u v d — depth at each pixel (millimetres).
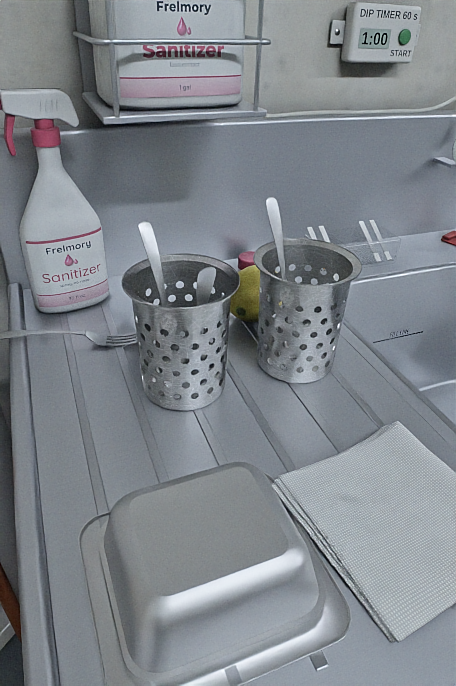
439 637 341
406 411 536
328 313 516
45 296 657
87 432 495
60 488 439
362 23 709
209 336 479
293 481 443
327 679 318
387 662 327
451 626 347
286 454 479
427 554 388
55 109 559
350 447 483
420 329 903
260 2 504
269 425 511
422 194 908
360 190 854
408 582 368
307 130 758
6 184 647
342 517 415
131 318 675
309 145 773
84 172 675
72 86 650
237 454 479
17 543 380
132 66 513
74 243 634
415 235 949
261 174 771
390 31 729
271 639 326
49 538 398
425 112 833
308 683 316
